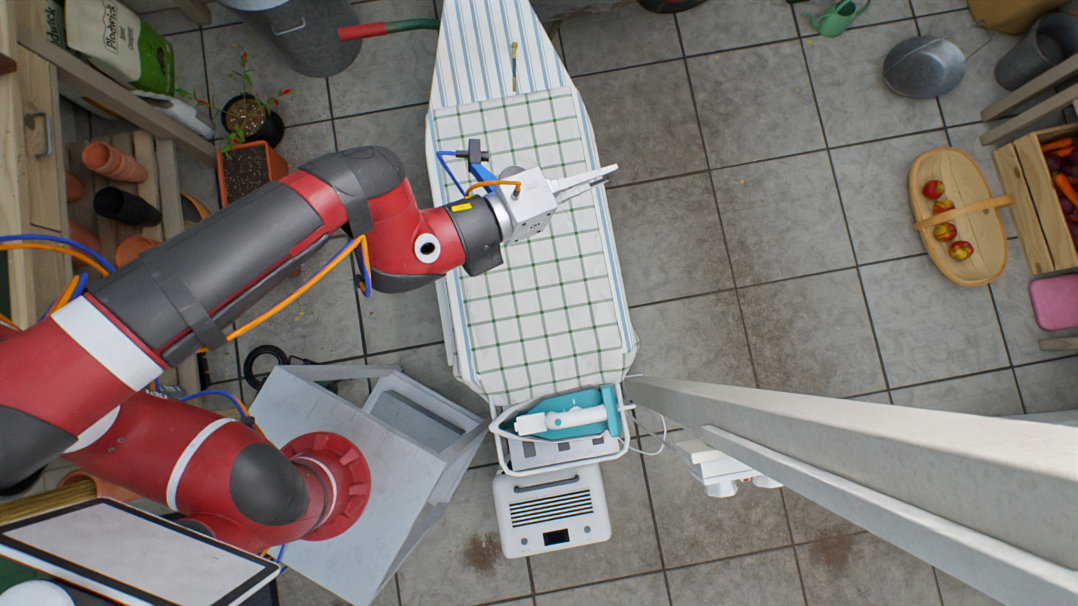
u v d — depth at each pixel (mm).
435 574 1901
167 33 2146
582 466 1486
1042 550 260
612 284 1134
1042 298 1980
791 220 2047
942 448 319
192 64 2129
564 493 1472
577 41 2136
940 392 1969
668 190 2063
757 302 2008
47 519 619
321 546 1082
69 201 1764
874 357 1986
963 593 1888
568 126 1171
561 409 1054
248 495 747
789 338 1994
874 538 1908
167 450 733
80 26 1761
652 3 2042
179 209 1781
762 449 598
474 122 1174
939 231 1970
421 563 1905
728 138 2086
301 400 1116
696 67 2121
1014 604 262
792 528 1916
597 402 1056
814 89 2110
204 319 477
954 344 1991
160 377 1714
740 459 659
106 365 435
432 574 1901
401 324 2007
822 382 1976
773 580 1895
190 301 466
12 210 1175
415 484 1096
